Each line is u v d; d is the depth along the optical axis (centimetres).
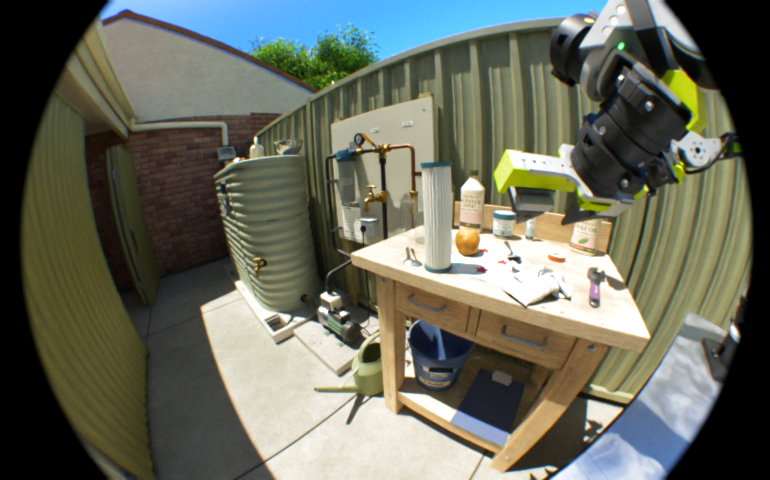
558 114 63.3
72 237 40.7
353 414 88.2
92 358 34.9
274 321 154.7
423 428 79.5
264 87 284.9
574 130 61.4
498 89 75.8
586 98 53.6
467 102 86.8
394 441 74.0
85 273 48.9
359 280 177.7
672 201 39.7
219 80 226.6
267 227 138.8
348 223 152.9
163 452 42.9
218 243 287.2
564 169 14.1
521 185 16.1
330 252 196.0
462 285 44.0
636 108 6.4
